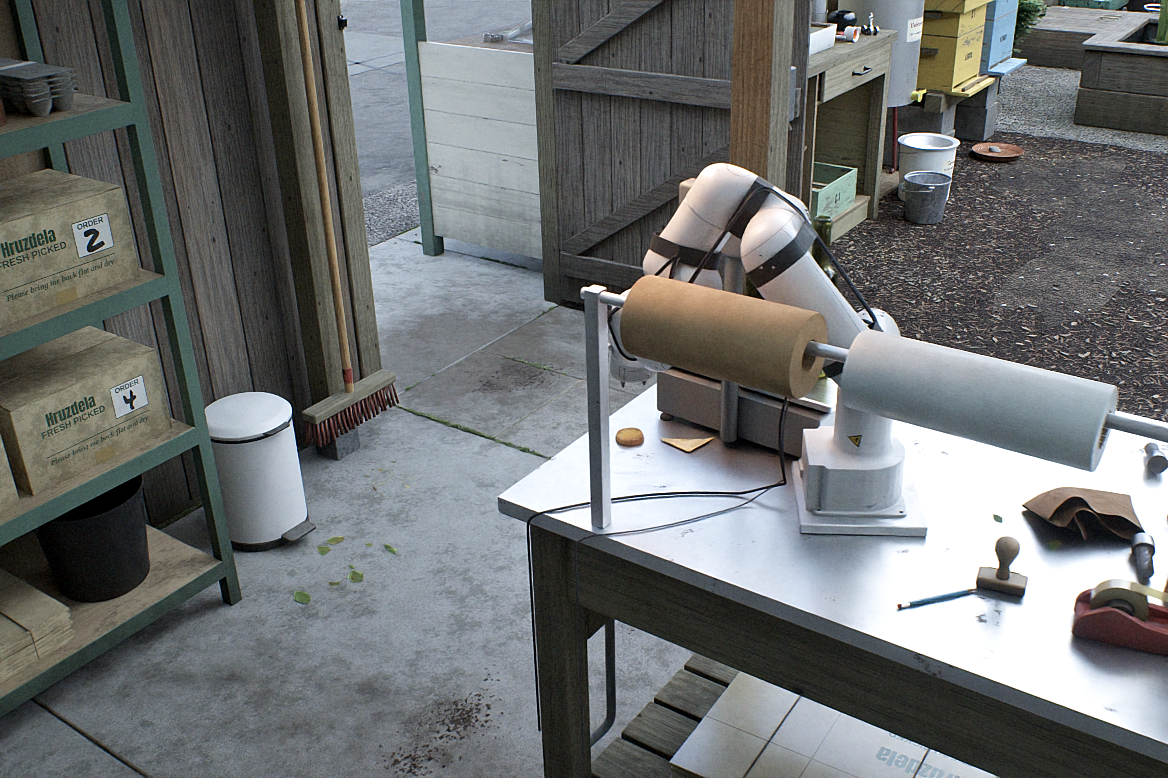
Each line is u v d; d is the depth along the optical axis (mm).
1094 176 6012
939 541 1598
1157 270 4831
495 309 4634
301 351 3565
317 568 3089
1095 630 1393
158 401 2665
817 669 1553
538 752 2469
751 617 1587
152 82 2916
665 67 3948
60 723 2580
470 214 4976
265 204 3310
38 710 2620
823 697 1567
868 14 5368
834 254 5091
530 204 4759
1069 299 4579
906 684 1476
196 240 3145
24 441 2408
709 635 1647
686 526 1649
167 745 2513
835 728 2103
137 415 2625
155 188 2469
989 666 1367
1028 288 4690
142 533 2773
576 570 1660
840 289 4731
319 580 3041
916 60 5522
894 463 1610
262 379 3462
